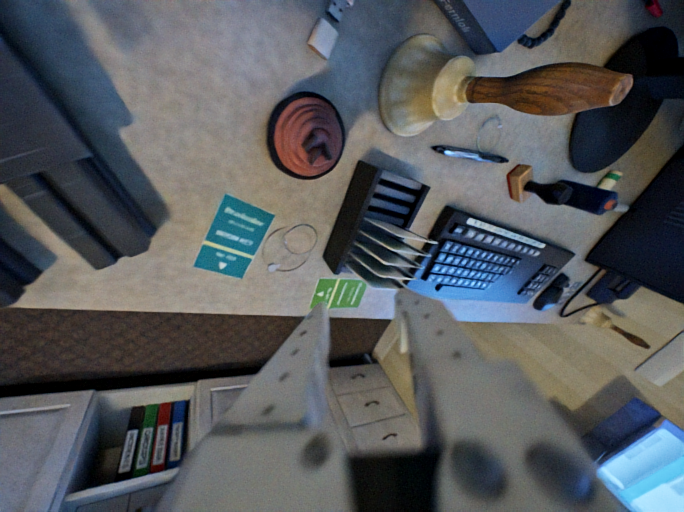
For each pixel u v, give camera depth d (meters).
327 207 0.276
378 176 0.233
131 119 0.179
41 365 1.030
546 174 0.391
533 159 0.362
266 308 0.319
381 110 0.240
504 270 0.454
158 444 1.084
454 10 0.204
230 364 1.445
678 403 0.789
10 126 0.129
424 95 0.207
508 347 1.201
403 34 0.216
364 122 0.243
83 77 0.160
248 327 1.348
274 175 0.237
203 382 1.257
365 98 0.231
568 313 0.813
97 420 1.110
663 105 0.412
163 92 0.178
